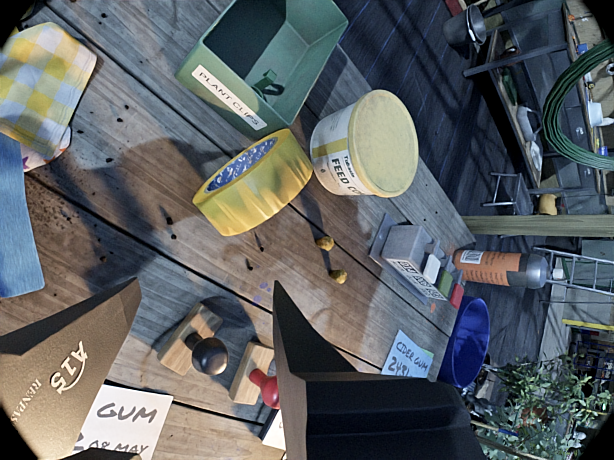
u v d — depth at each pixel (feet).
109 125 0.834
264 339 1.173
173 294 0.959
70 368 0.271
